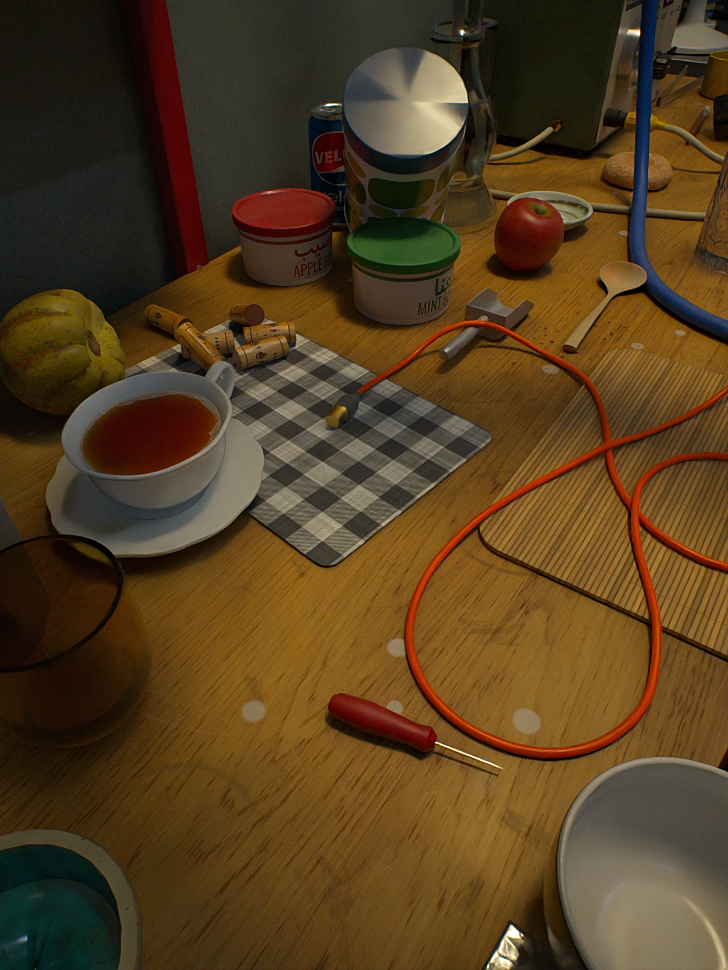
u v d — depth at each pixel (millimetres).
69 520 443
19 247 584
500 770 336
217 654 385
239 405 551
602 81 896
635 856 296
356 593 415
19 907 230
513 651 385
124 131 625
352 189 674
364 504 468
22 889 233
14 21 514
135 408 465
